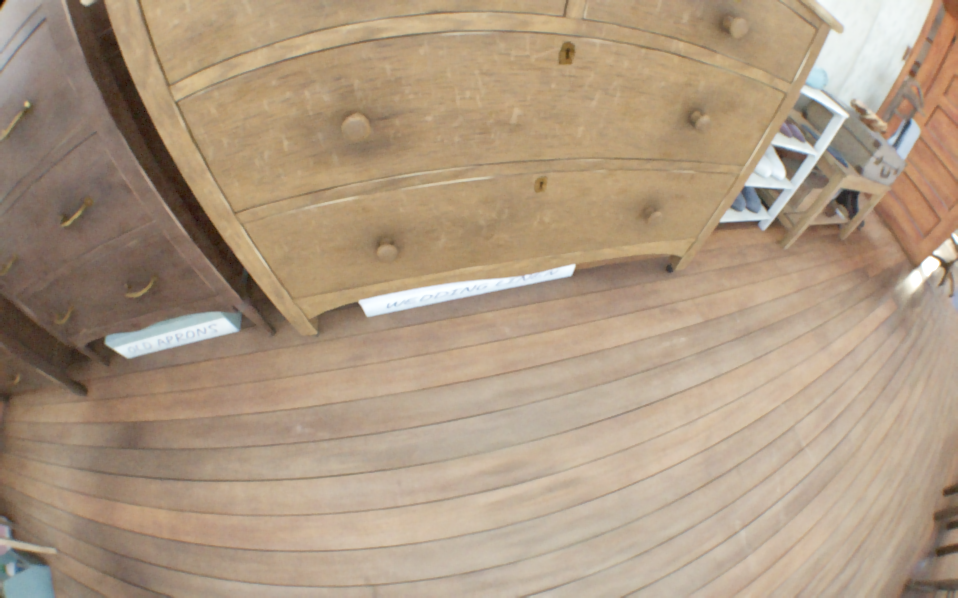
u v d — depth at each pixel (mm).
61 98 122
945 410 679
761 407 742
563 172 517
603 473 657
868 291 1058
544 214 595
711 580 509
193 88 230
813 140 803
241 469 581
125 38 129
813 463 643
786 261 1065
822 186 986
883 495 537
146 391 621
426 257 617
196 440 591
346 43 269
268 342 755
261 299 820
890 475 571
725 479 642
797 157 1280
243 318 782
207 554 448
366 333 798
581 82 380
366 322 810
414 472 637
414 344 790
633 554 558
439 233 572
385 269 615
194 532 468
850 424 700
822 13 230
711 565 527
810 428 703
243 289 612
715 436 702
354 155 399
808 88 579
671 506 614
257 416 654
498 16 285
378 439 666
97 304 423
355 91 323
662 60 357
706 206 677
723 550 545
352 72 302
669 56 351
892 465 591
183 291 518
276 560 487
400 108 361
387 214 504
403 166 438
